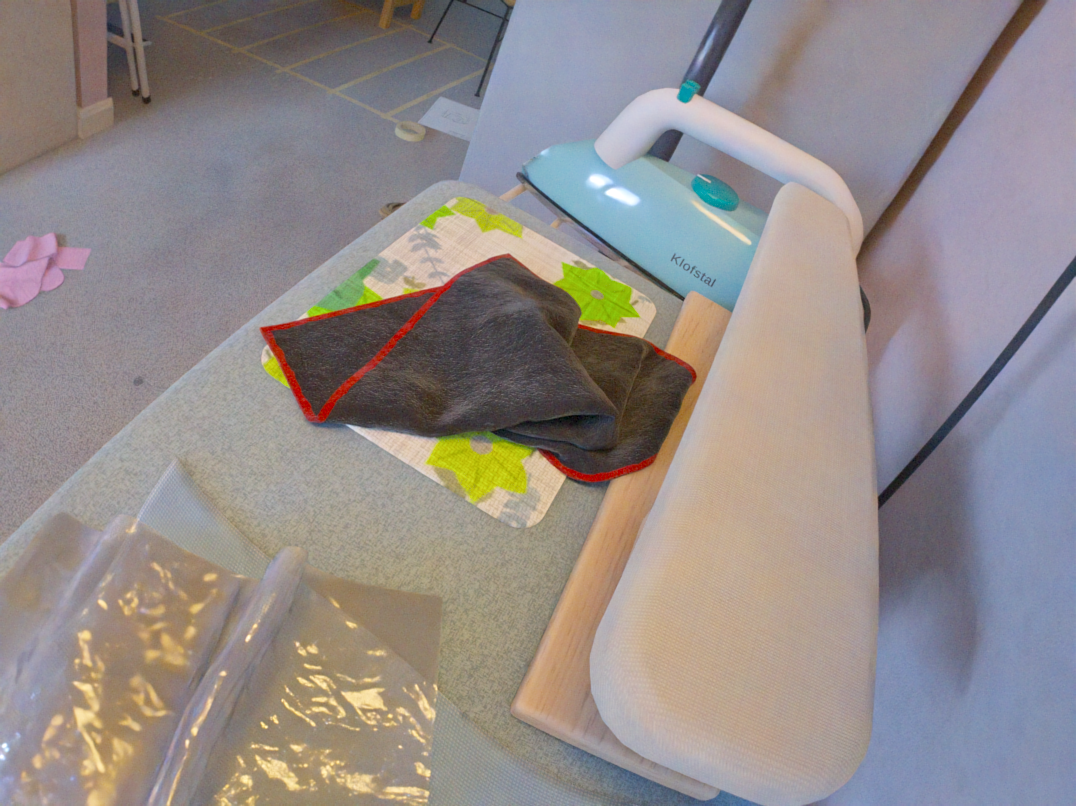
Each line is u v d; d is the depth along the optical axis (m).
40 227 1.461
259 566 0.270
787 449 0.256
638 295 0.487
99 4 1.509
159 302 1.451
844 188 0.461
